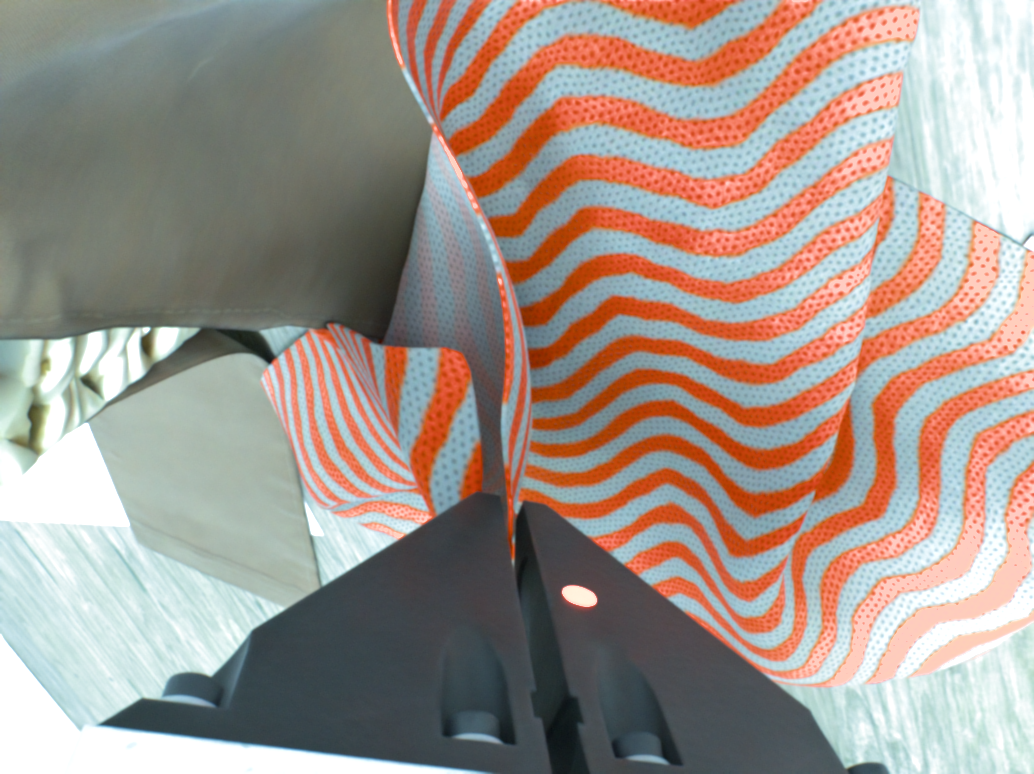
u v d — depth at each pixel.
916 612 0.220
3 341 0.182
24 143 0.116
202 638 0.438
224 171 0.155
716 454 0.220
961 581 0.213
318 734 0.079
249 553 0.366
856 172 0.163
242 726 0.077
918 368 0.193
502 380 0.186
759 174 0.169
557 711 0.098
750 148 0.168
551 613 0.110
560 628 0.107
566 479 0.253
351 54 0.179
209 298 0.158
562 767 0.095
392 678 0.089
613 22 0.167
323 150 0.179
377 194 0.194
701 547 0.235
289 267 0.174
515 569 0.137
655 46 0.167
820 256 0.174
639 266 0.191
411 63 0.143
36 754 0.585
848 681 0.232
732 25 0.160
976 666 0.236
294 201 0.172
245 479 0.335
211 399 0.315
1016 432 0.191
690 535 0.239
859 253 0.174
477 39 0.171
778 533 0.203
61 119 0.120
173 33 0.126
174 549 0.392
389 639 0.096
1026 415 0.188
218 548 0.375
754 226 0.175
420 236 0.191
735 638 0.235
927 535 0.214
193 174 0.149
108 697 0.548
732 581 0.218
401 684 0.089
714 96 0.166
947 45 0.159
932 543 0.214
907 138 0.170
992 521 0.203
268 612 0.392
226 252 0.158
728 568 0.219
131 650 0.488
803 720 0.101
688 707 0.098
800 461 0.199
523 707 0.090
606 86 0.172
